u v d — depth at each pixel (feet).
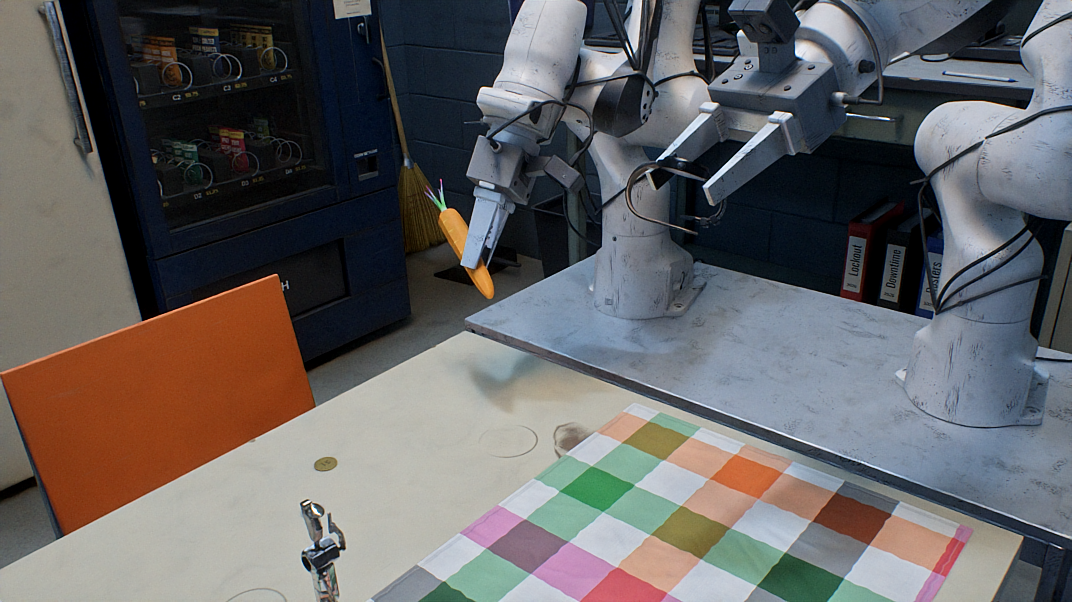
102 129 7.128
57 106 6.586
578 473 3.092
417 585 2.609
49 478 3.723
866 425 3.628
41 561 2.780
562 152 10.628
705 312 4.694
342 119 8.375
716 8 8.169
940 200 3.479
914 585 2.527
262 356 4.415
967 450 3.437
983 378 3.527
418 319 10.016
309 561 2.112
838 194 8.407
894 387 3.900
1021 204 3.169
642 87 3.492
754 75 2.422
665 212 4.514
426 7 11.353
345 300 8.988
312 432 3.417
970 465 3.347
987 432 3.546
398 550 2.761
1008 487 3.214
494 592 2.569
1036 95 3.120
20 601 2.618
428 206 11.960
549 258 9.823
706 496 2.944
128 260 7.750
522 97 3.146
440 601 2.544
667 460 3.145
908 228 7.189
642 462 3.140
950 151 3.375
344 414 3.532
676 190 9.422
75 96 6.479
